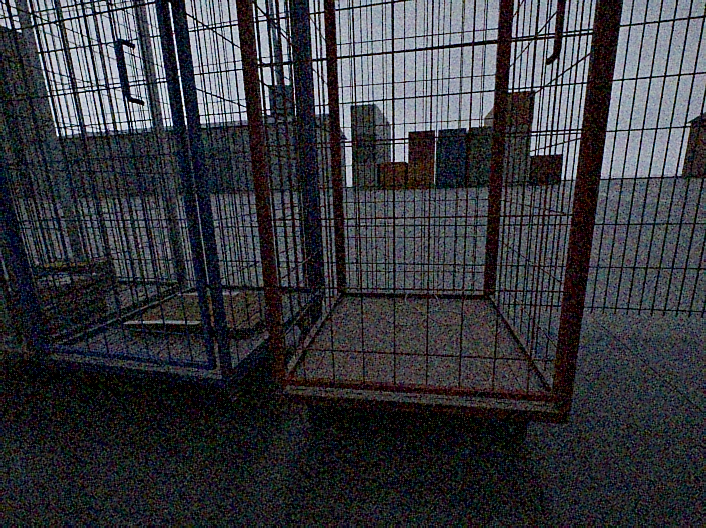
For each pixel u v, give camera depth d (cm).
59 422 108.2
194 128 82.4
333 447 94.1
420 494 79.1
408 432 98.8
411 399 86.5
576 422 100.5
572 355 76.4
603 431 96.7
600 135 65.6
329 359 107.6
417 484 81.7
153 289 189.2
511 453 90.0
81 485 84.6
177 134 81.7
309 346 114.7
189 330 124.8
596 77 61.9
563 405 79.4
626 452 89.1
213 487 82.8
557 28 57.5
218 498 79.8
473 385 91.1
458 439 95.5
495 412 82.5
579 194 66.8
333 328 130.1
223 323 94.9
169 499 80.0
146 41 165.7
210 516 75.5
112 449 96.1
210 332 94.3
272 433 100.2
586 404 108.3
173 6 76.7
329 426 102.3
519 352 108.0
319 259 168.1
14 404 118.3
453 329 125.7
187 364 97.8
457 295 157.3
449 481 82.3
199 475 86.4
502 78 134.2
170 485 83.8
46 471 89.2
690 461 85.6
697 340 147.1
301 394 90.2
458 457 89.3
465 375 95.8
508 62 132.6
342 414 107.5
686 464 84.8
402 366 102.1
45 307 130.9
